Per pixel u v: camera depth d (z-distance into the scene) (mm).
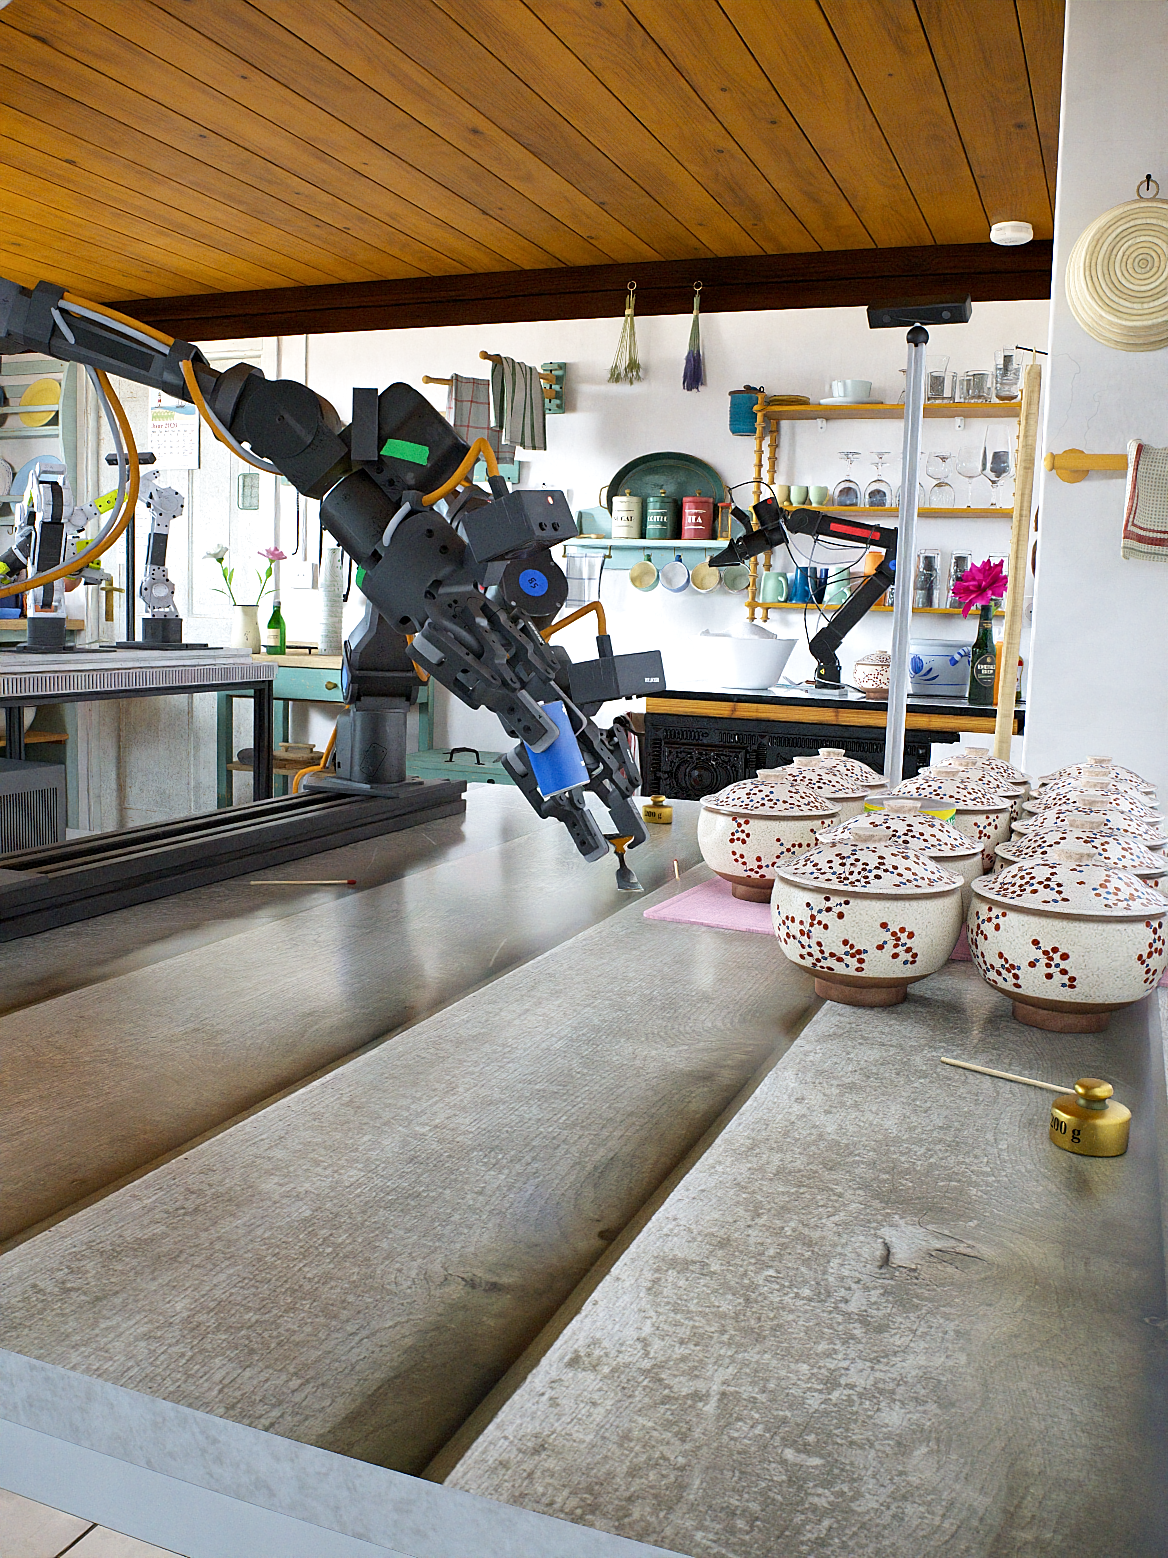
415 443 884
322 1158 626
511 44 2392
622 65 2472
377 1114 684
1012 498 3579
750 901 1206
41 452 4767
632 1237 557
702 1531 375
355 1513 406
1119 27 1766
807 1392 447
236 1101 694
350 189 3287
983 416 3557
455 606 889
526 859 1392
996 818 1243
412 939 1045
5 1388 456
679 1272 528
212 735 4661
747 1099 722
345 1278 514
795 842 1161
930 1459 411
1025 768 1921
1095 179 1800
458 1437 416
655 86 2569
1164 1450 416
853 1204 595
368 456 887
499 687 862
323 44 2411
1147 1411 438
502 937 1061
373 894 1201
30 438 4772
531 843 1487
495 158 3027
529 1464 404
